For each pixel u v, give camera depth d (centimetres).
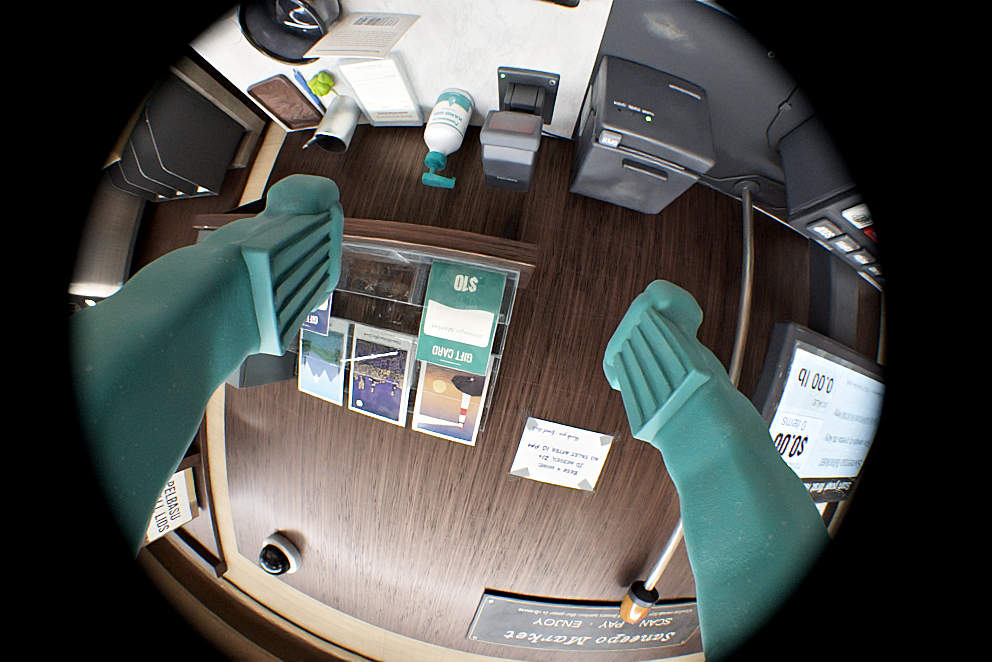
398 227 29.2
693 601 36.8
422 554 43.7
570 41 21.7
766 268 36.7
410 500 43.8
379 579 44.8
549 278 41.3
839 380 18.5
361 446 44.6
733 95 19.1
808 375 19.4
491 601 41.3
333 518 45.6
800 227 20.4
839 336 20.4
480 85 32.5
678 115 20.9
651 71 21.0
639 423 5.2
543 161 41.3
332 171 45.3
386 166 44.1
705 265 38.4
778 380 20.4
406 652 46.1
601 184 32.6
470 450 42.6
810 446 20.2
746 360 37.5
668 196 29.6
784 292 36.2
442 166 37.0
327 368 42.3
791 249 35.7
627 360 6.9
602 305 40.5
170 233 50.8
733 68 15.8
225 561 52.1
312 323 36.2
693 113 20.6
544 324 41.4
